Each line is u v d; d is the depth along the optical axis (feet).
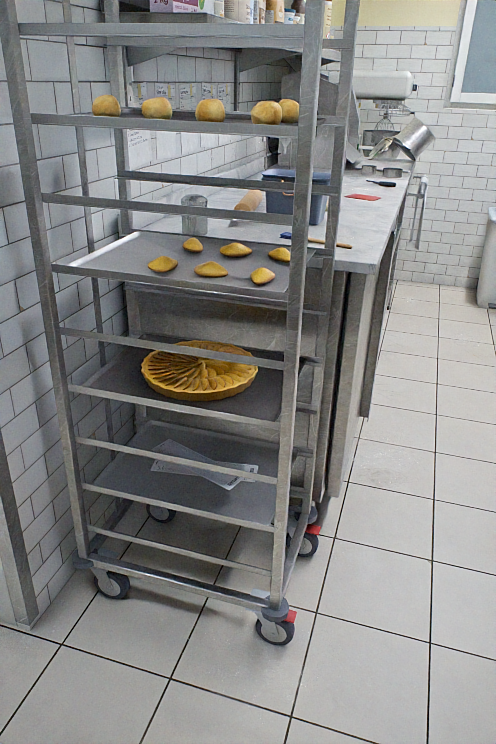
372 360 6.824
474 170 12.263
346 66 3.768
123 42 4.112
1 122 3.619
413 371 9.426
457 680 4.565
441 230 12.988
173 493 4.645
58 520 5.025
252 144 8.664
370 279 5.245
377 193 7.390
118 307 5.459
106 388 4.292
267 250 4.420
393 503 6.462
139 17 4.298
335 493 5.786
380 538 5.961
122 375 4.484
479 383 9.108
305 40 2.731
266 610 4.516
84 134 4.492
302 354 5.108
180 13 4.203
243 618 5.036
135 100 5.148
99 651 4.713
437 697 4.434
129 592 5.257
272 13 6.809
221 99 7.147
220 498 4.605
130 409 6.060
